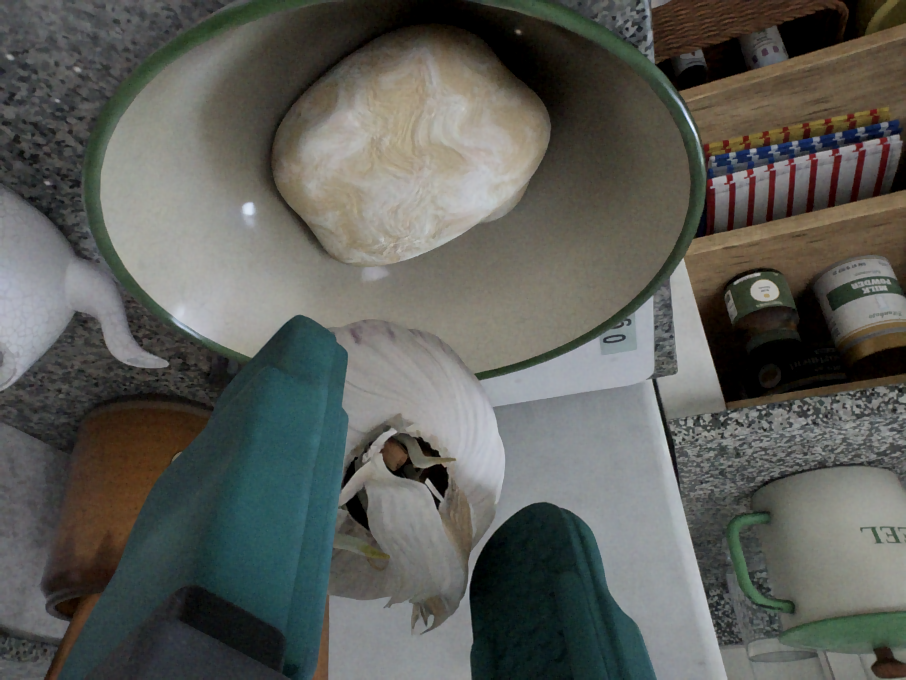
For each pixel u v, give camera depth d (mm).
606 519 582
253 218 371
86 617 513
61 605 550
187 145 320
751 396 1142
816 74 1004
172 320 344
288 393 110
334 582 158
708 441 726
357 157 311
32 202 404
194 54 253
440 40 289
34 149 374
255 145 351
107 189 280
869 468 786
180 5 314
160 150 302
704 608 538
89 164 262
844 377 1070
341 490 148
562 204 373
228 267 365
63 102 352
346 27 314
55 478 639
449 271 410
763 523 810
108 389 572
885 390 705
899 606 709
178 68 255
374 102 299
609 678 121
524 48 315
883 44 976
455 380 157
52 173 388
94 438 563
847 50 985
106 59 334
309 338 127
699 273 941
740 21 1150
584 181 357
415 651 576
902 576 723
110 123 248
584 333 378
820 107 1051
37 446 628
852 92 1035
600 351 532
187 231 340
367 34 317
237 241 367
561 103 334
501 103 302
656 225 326
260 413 102
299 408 109
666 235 324
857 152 1018
